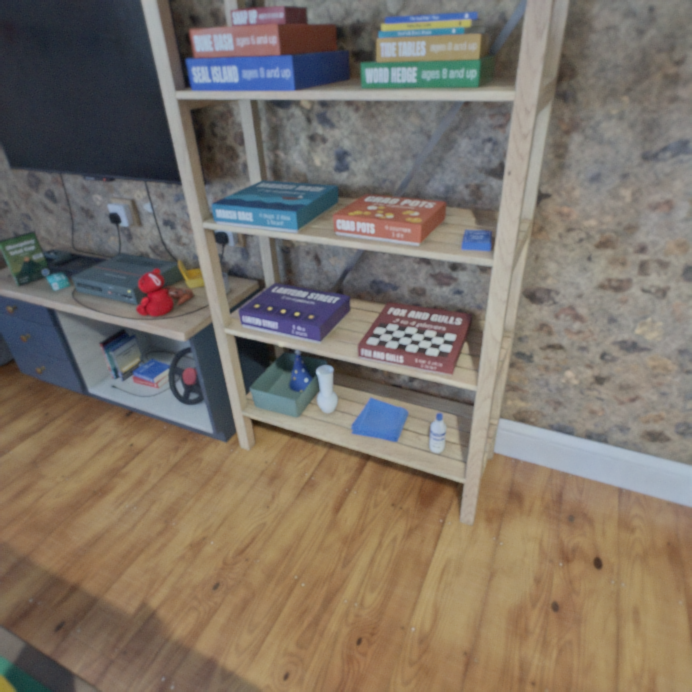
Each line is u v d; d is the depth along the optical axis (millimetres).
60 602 1407
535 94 896
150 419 2083
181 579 1453
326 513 1633
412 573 1439
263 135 1620
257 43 1097
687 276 1295
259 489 1733
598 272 1390
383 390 1866
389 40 1022
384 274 1695
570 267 1417
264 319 1538
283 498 1694
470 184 1417
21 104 1831
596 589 1376
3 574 1490
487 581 1409
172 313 1704
